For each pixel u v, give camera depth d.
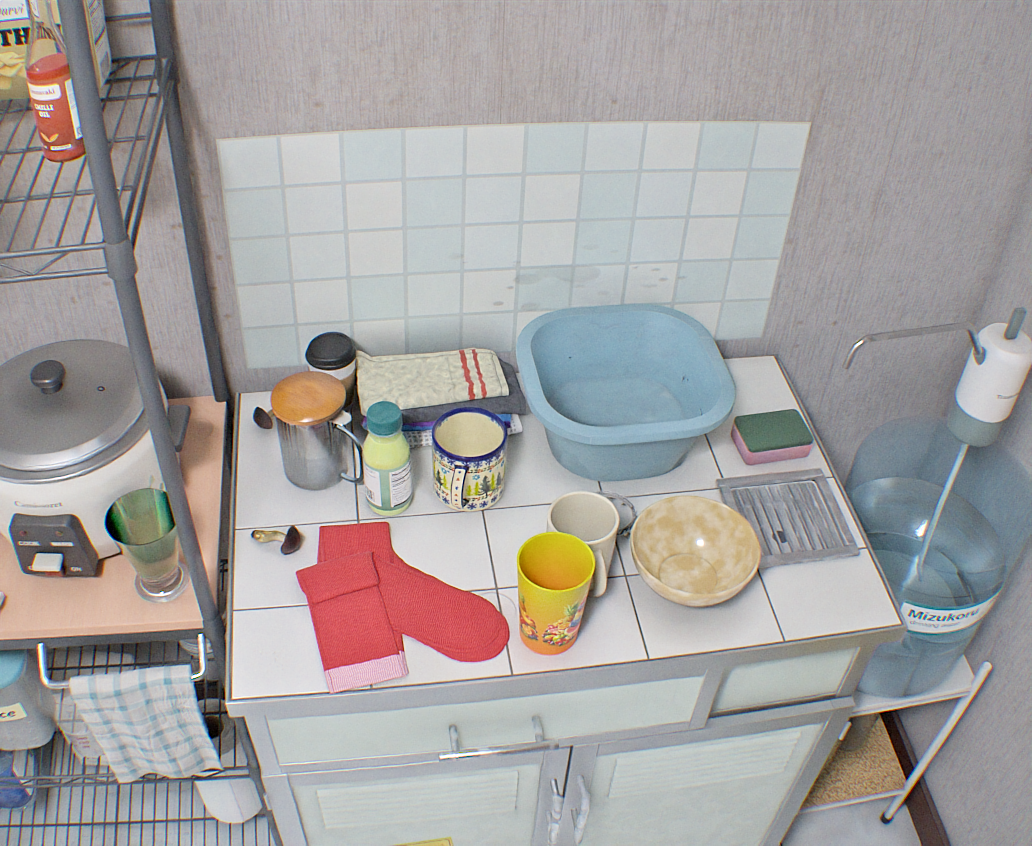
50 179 1.220
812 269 1.496
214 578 1.235
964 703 1.588
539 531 1.308
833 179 1.393
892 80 1.295
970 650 1.692
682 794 1.449
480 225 1.368
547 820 1.398
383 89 1.216
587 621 1.212
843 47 1.255
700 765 1.390
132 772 1.315
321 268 1.376
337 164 1.275
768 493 1.368
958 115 1.343
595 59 1.228
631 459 1.334
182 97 1.180
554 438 1.346
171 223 1.294
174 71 1.119
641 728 1.283
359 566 1.227
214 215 1.297
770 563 1.273
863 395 1.691
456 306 1.452
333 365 1.367
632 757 1.344
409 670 1.155
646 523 1.255
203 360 1.449
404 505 1.312
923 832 1.831
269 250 1.345
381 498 1.292
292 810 1.310
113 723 1.231
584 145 1.308
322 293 1.404
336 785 1.289
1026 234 1.452
